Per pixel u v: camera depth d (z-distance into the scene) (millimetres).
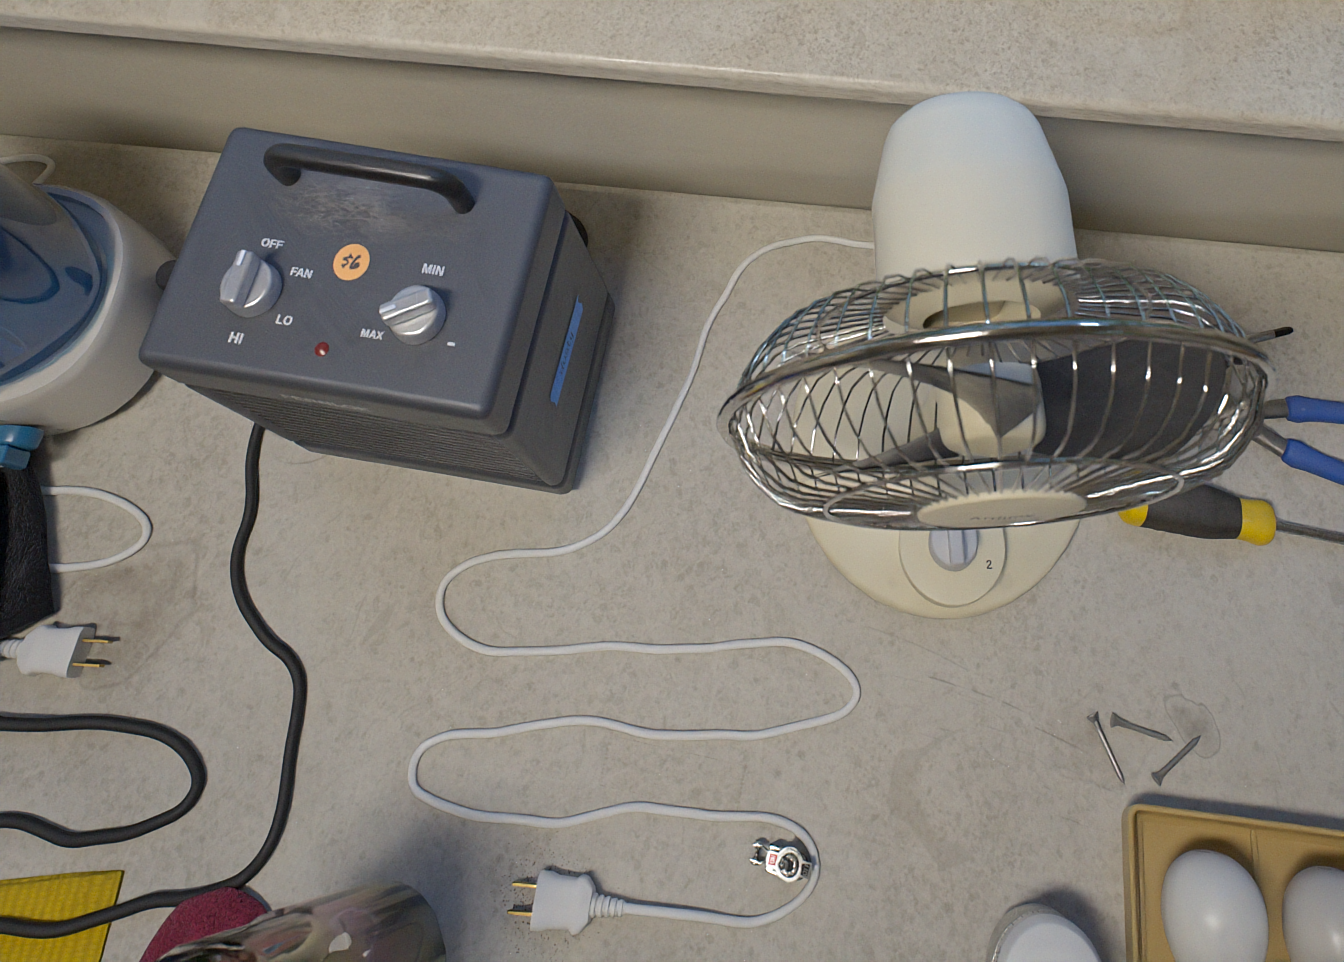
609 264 875
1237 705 754
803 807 728
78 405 783
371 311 617
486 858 717
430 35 688
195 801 727
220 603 777
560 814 727
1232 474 814
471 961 697
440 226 637
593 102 831
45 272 793
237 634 769
